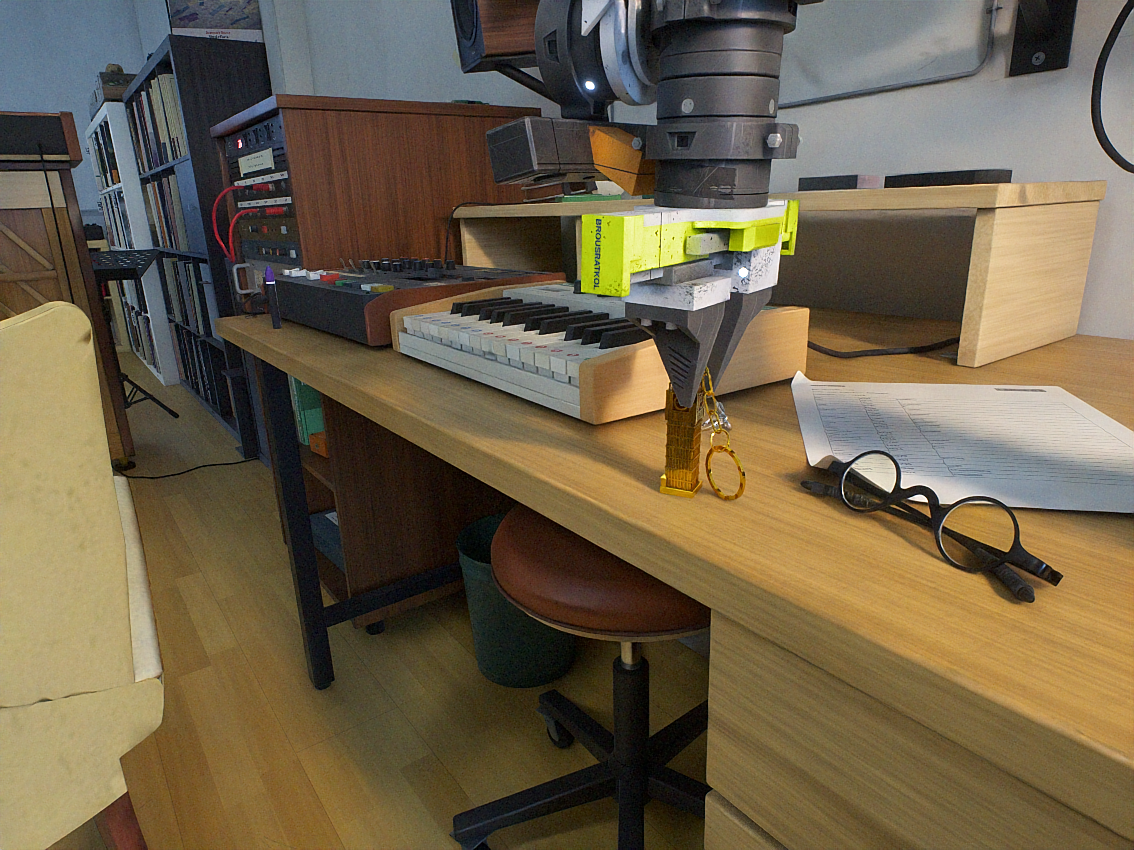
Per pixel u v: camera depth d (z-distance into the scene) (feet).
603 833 3.507
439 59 6.108
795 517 1.230
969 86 2.856
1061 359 2.273
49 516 2.273
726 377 1.934
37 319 2.024
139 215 12.532
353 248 4.412
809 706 1.078
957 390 1.962
